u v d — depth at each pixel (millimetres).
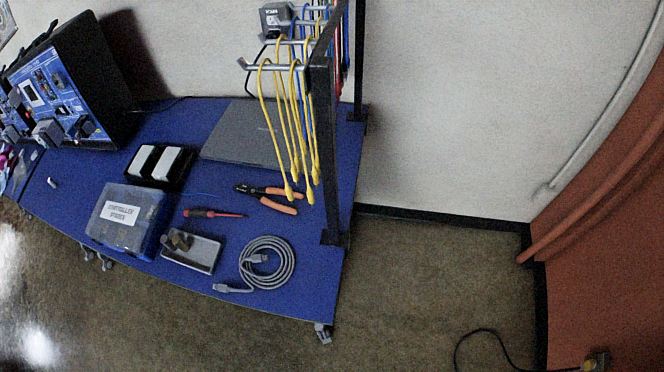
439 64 706
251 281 541
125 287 1215
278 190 648
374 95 844
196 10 629
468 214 1333
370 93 840
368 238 1402
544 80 645
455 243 1375
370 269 1316
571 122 732
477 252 1343
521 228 1363
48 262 1227
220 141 726
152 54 764
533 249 1153
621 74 504
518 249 1338
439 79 748
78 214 622
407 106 858
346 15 543
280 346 1119
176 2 599
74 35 412
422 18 600
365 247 1377
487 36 594
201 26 678
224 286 522
